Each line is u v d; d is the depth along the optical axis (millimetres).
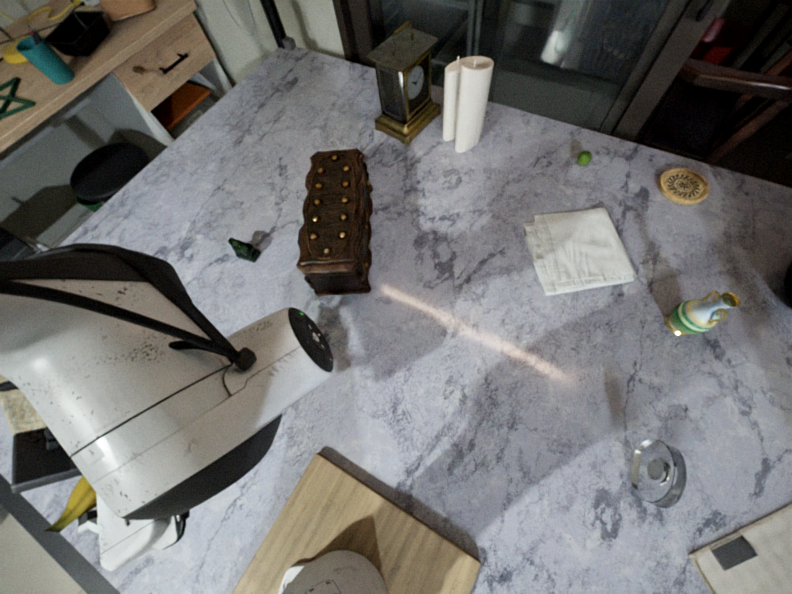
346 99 915
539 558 470
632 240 672
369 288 654
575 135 802
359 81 944
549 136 806
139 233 766
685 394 546
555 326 608
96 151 1306
